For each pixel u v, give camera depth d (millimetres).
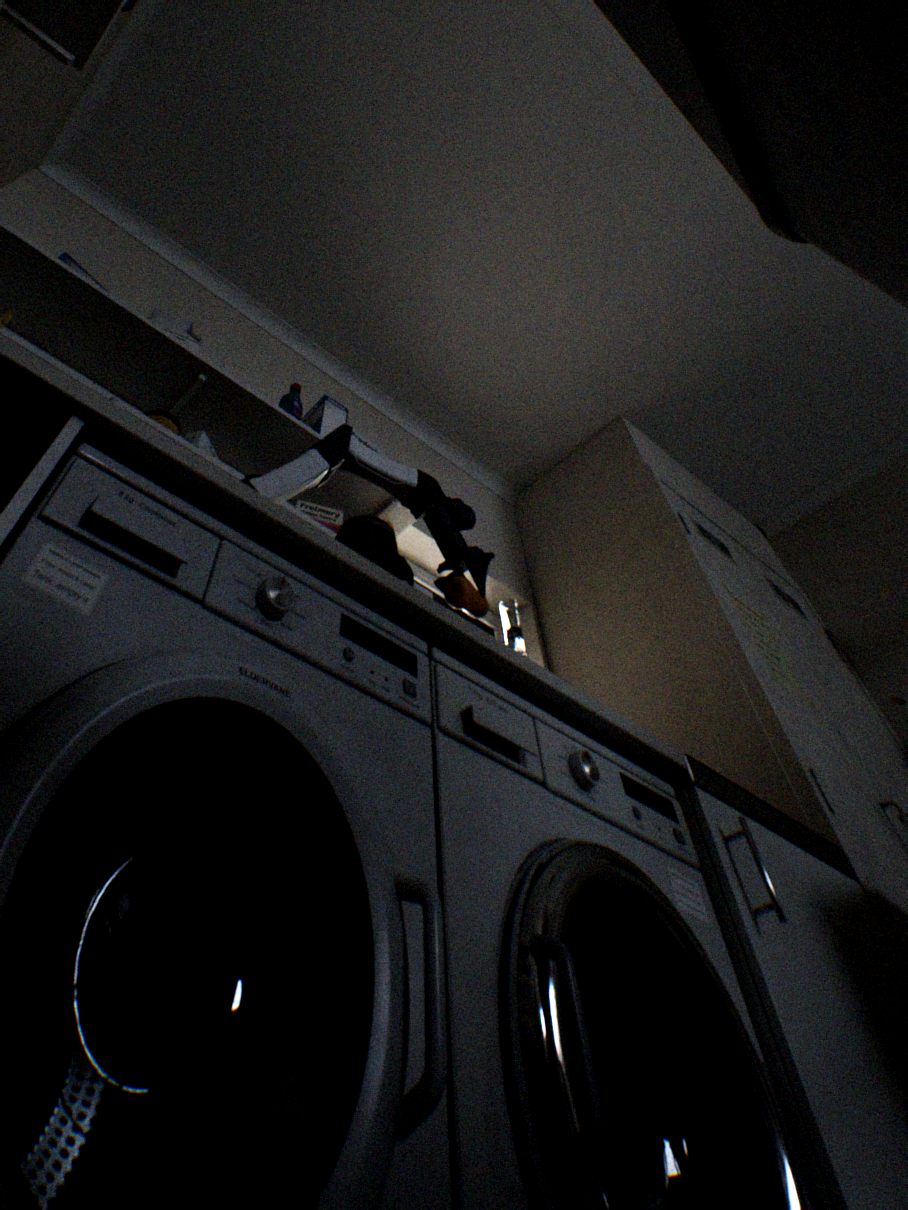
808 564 2733
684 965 839
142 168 2226
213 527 846
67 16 1235
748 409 2662
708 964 847
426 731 856
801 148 310
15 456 839
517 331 2506
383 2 1968
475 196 2252
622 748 1132
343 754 696
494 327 2500
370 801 681
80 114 2123
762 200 389
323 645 833
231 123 2148
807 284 2389
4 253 1534
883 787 1768
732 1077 777
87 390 814
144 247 2295
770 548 2869
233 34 2018
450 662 977
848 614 2507
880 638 2380
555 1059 626
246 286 2435
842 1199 758
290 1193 453
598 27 1990
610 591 2201
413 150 2180
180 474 848
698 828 1097
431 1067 514
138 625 688
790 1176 714
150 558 748
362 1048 532
